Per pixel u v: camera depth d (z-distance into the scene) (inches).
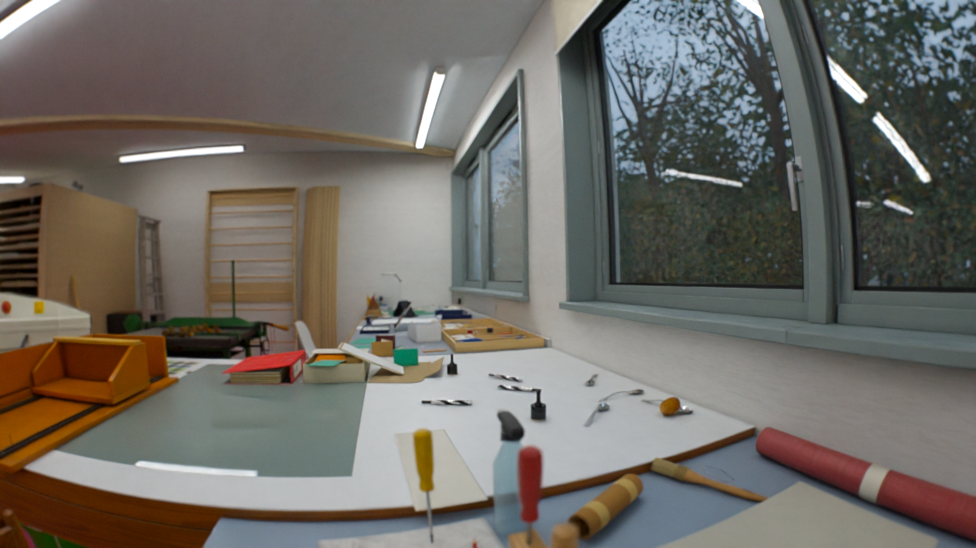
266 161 178.33
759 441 27.71
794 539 14.84
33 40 31.24
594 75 71.59
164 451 25.42
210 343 100.43
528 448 17.14
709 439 31.34
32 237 85.03
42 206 85.54
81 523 15.71
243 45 71.10
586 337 68.51
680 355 44.78
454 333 100.29
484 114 137.60
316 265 178.10
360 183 192.37
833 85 26.77
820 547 13.38
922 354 15.71
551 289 83.38
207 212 165.65
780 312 35.07
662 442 32.11
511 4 80.70
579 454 31.25
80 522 15.69
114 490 17.33
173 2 47.67
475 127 152.04
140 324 115.03
